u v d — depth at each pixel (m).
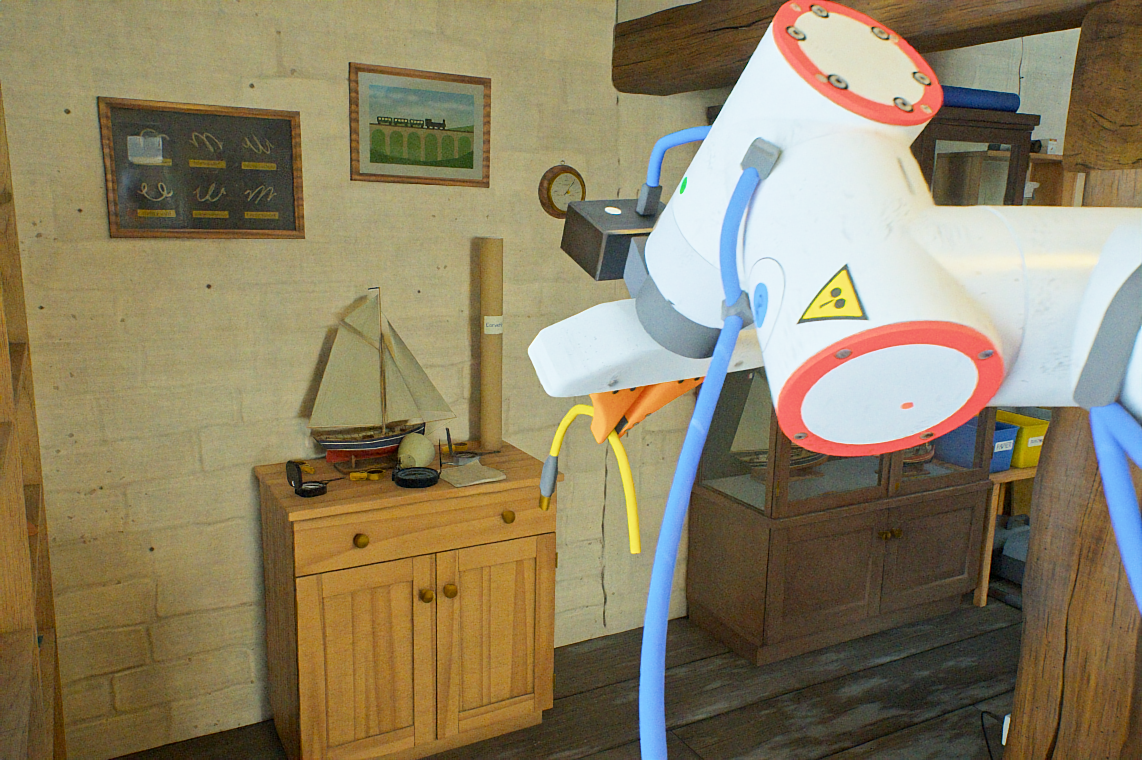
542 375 0.496
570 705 2.702
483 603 2.390
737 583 2.991
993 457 3.408
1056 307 0.325
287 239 2.385
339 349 2.371
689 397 3.130
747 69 0.398
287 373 2.452
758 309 0.355
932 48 1.931
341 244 2.456
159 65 2.171
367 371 2.413
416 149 2.489
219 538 2.441
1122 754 1.561
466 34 2.519
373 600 2.236
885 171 0.348
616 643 3.085
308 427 2.352
